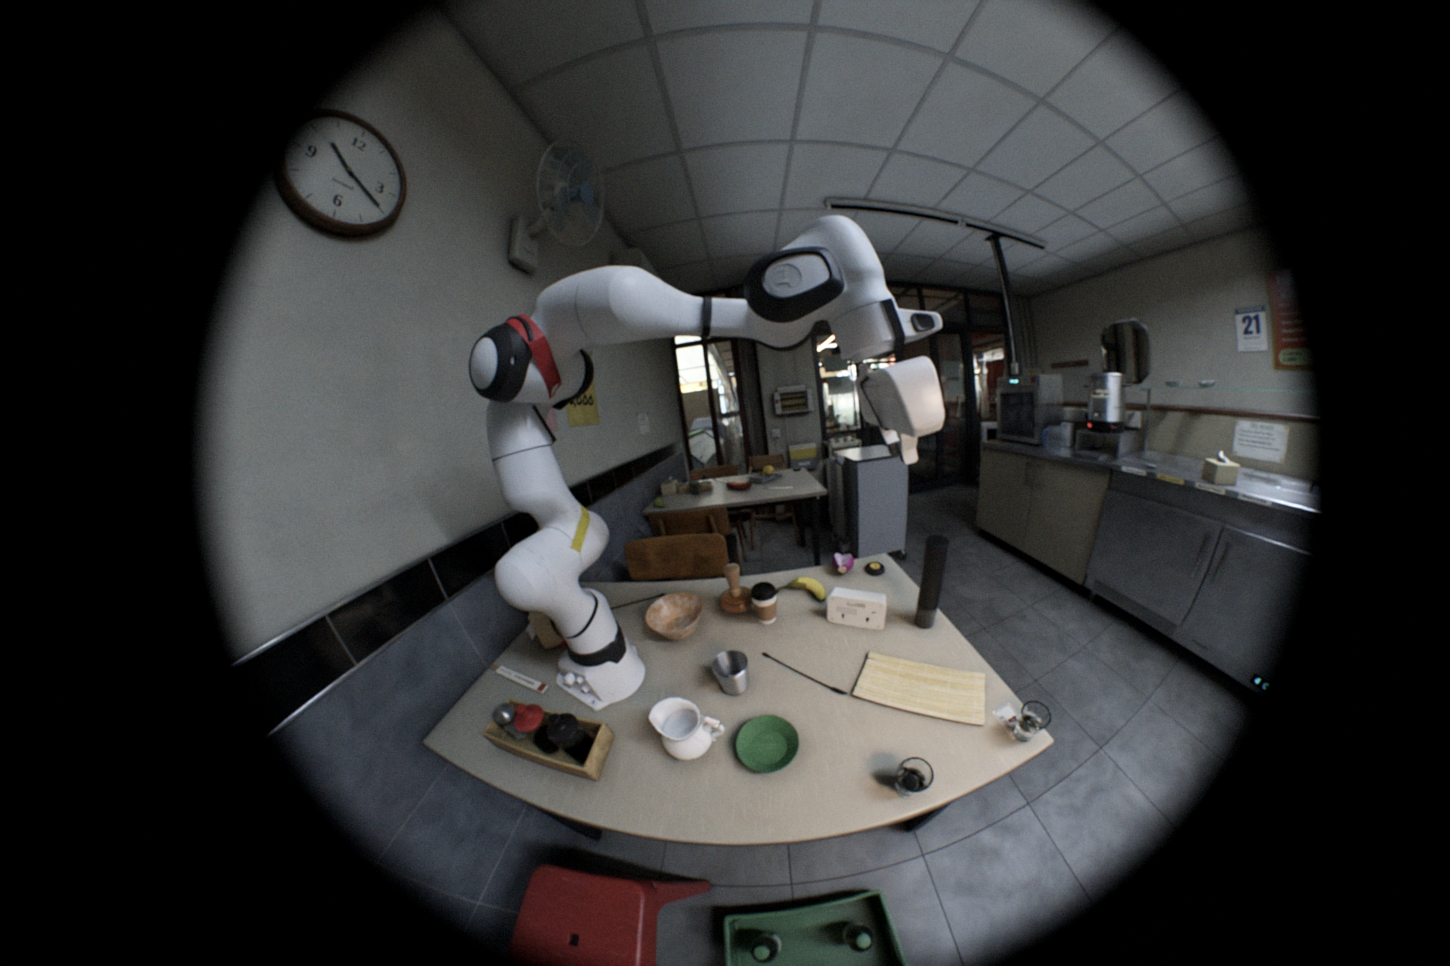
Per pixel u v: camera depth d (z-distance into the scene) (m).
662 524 1.366
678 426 2.819
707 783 0.245
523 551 0.310
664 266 2.047
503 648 0.476
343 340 0.171
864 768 0.242
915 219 1.510
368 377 0.237
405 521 0.313
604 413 1.320
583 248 1.064
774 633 0.578
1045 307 2.412
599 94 0.472
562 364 0.337
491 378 0.243
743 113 0.711
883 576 0.721
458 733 0.215
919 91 0.502
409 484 0.335
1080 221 0.923
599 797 0.199
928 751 0.237
